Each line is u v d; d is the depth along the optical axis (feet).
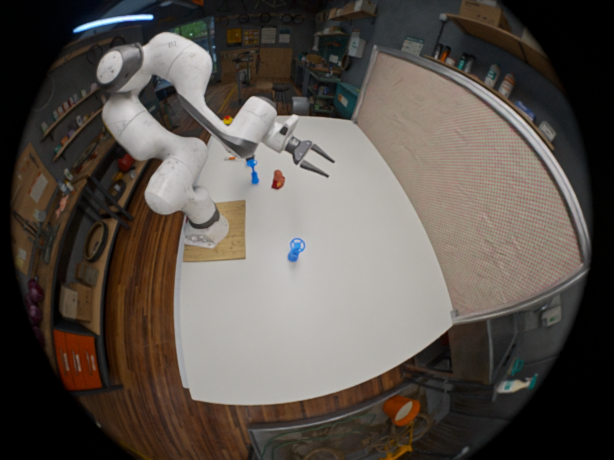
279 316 1.684
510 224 0.937
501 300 0.908
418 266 2.203
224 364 1.254
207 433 1.190
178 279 1.702
